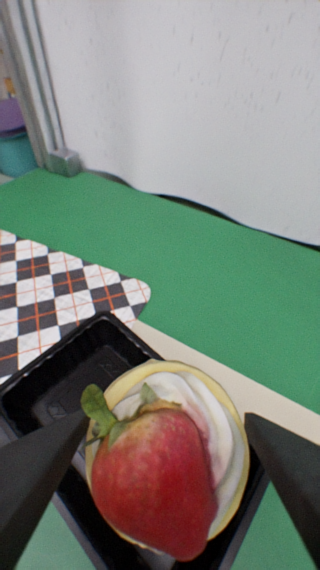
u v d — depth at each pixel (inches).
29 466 2.65
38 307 10.24
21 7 12.65
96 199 16.20
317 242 14.21
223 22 10.44
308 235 14.04
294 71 9.87
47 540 5.90
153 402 3.96
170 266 12.42
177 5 10.66
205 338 9.81
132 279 11.57
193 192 16.41
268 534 6.19
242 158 13.20
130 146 15.73
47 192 16.45
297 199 13.00
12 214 14.59
